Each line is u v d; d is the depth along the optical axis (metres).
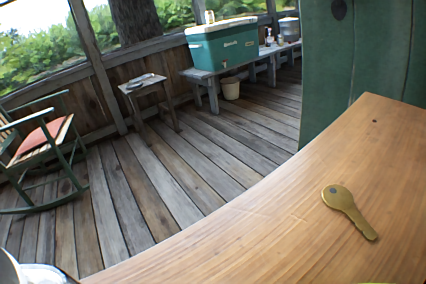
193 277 0.099
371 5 0.328
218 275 0.097
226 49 1.603
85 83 1.708
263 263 0.095
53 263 0.844
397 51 0.330
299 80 2.101
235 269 0.097
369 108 0.183
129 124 1.982
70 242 0.957
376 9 0.324
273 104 1.760
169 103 1.605
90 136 1.849
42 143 1.159
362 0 0.339
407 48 0.306
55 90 1.612
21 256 0.895
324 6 0.417
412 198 0.082
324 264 0.081
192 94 2.174
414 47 0.290
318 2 0.423
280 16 2.342
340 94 0.503
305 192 0.127
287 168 0.152
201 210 0.982
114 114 1.857
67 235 1.004
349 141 0.153
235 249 0.108
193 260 0.109
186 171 1.280
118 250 0.872
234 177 1.123
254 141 1.364
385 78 0.384
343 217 0.099
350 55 0.432
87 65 1.585
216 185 1.108
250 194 0.142
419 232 0.063
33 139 1.170
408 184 0.092
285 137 1.304
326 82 0.519
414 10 0.249
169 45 1.872
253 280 0.088
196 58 1.783
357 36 0.394
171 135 1.733
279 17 2.340
